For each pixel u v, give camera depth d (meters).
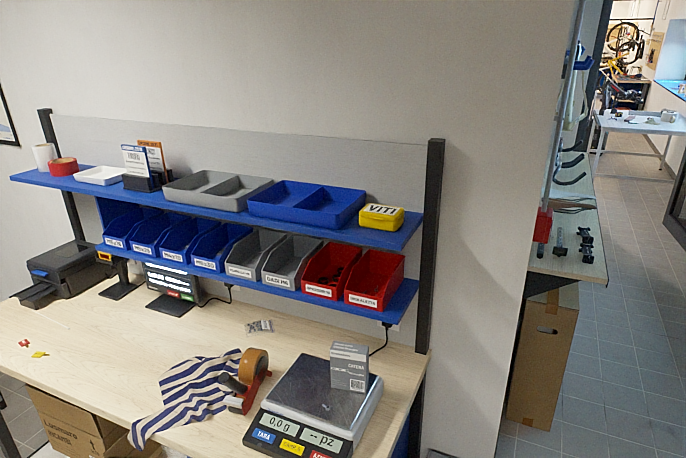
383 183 1.335
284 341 1.574
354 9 1.209
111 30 1.586
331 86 1.323
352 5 1.207
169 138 1.623
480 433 1.600
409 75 1.216
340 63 1.284
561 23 1.028
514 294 1.337
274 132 1.433
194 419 1.247
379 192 1.353
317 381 1.275
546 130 1.128
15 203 2.286
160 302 1.794
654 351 2.828
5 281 2.664
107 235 1.687
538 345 2.118
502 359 1.442
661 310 3.227
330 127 1.376
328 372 1.307
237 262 1.509
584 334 2.995
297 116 1.409
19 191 2.228
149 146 1.556
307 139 1.385
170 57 1.525
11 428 2.371
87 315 1.741
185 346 1.559
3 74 1.928
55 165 1.702
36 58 1.803
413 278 1.421
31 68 1.839
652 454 2.155
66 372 1.451
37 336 1.626
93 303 1.818
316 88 1.345
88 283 1.916
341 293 1.336
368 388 1.246
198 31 1.439
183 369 1.429
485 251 1.323
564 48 1.045
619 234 4.396
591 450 2.182
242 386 1.249
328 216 1.201
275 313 1.730
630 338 2.948
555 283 1.922
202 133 1.550
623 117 5.718
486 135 1.193
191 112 1.580
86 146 1.831
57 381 1.414
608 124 5.344
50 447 2.058
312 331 1.622
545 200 1.428
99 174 1.731
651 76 8.402
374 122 1.310
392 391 1.348
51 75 1.805
